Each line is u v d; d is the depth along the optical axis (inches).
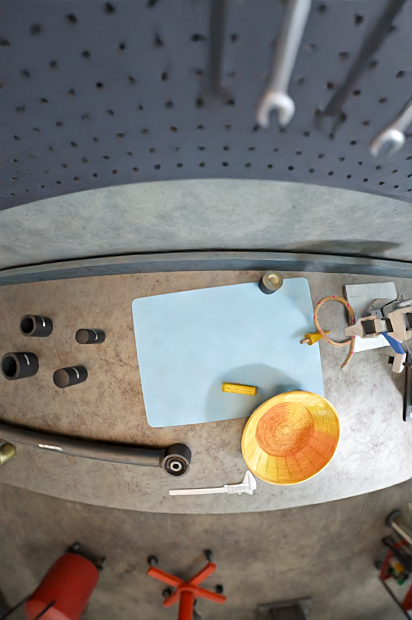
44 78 3.59
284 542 51.80
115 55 3.47
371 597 48.17
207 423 20.62
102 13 2.37
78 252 18.07
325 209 12.25
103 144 6.56
